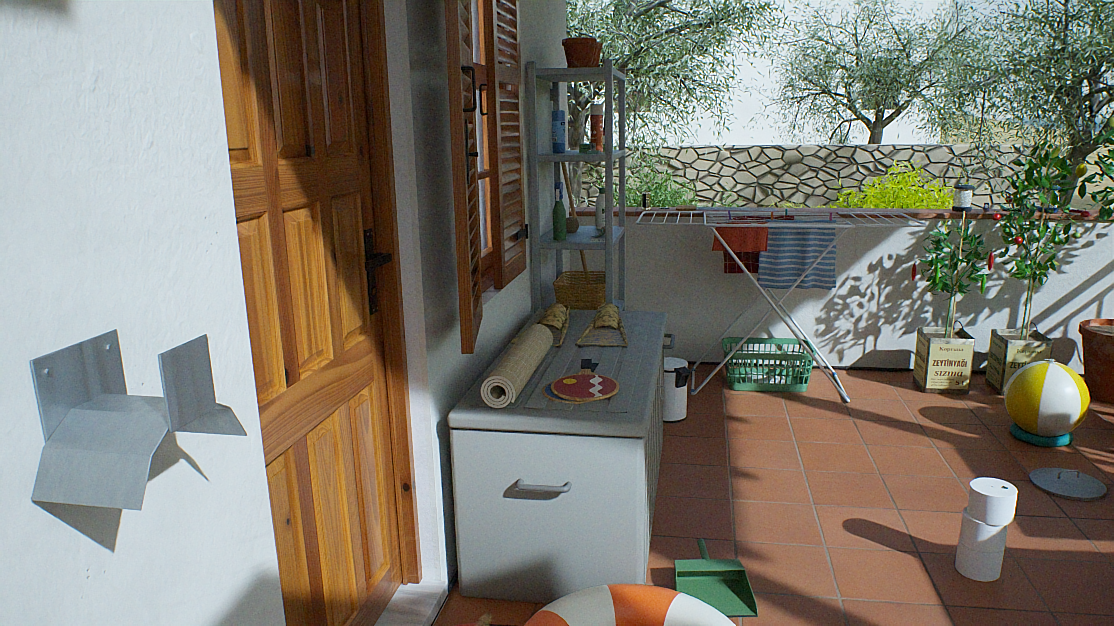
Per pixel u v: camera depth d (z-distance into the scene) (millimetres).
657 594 2109
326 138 1803
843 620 2207
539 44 3561
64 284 908
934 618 2202
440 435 2307
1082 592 2295
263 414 1547
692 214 4362
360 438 2012
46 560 887
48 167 879
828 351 4432
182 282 1125
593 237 3577
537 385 2418
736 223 3814
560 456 2189
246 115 1481
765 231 3796
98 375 959
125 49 994
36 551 873
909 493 2951
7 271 828
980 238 4144
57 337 899
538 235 3430
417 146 2059
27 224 853
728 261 4056
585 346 2830
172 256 1101
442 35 2230
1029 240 3764
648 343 2868
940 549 2559
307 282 1717
